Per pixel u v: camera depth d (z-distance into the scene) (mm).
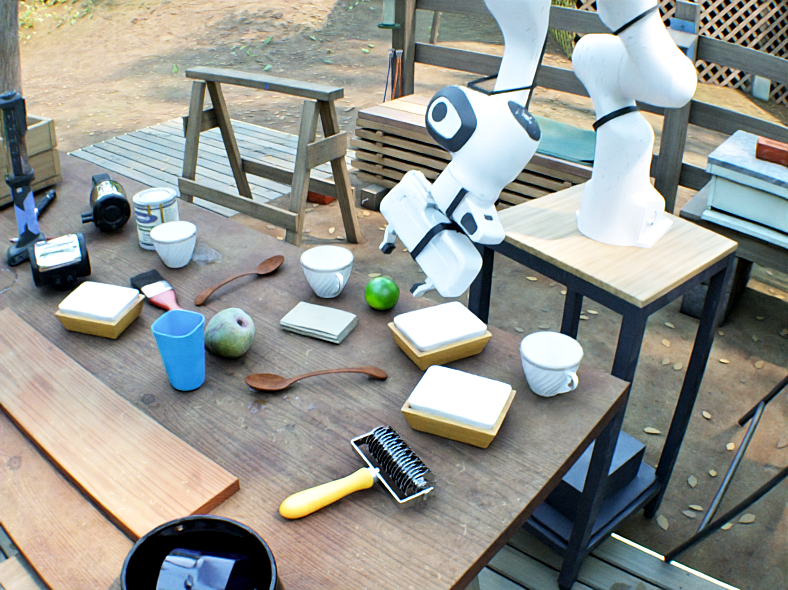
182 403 947
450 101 1005
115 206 1382
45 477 801
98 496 759
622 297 1188
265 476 832
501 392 919
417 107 3504
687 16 2789
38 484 789
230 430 903
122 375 996
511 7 971
